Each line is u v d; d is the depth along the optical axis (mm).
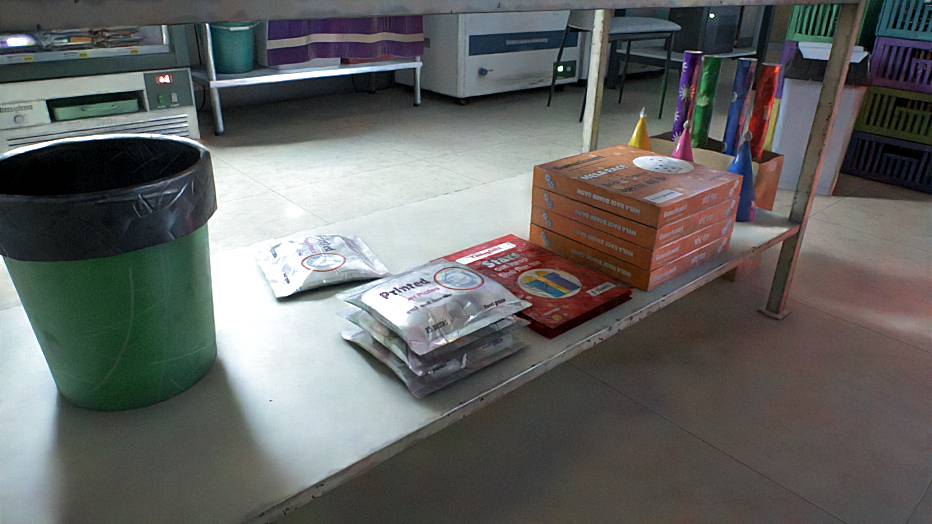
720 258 1123
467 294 788
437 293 787
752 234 1230
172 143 761
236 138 2605
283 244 1058
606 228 1023
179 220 642
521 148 2585
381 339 767
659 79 4323
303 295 956
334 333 861
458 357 786
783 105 2103
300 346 830
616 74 3884
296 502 605
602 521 857
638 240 981
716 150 1607
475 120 3021
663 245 981
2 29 335
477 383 768
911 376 1187
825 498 903
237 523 567
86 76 2117
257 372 775
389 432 684
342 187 2081
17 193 695
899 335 1323
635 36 2962
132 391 692
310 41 1101
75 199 570
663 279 1018
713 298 1451
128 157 772
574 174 1072
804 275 1576
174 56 2276
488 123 2972
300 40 1083
